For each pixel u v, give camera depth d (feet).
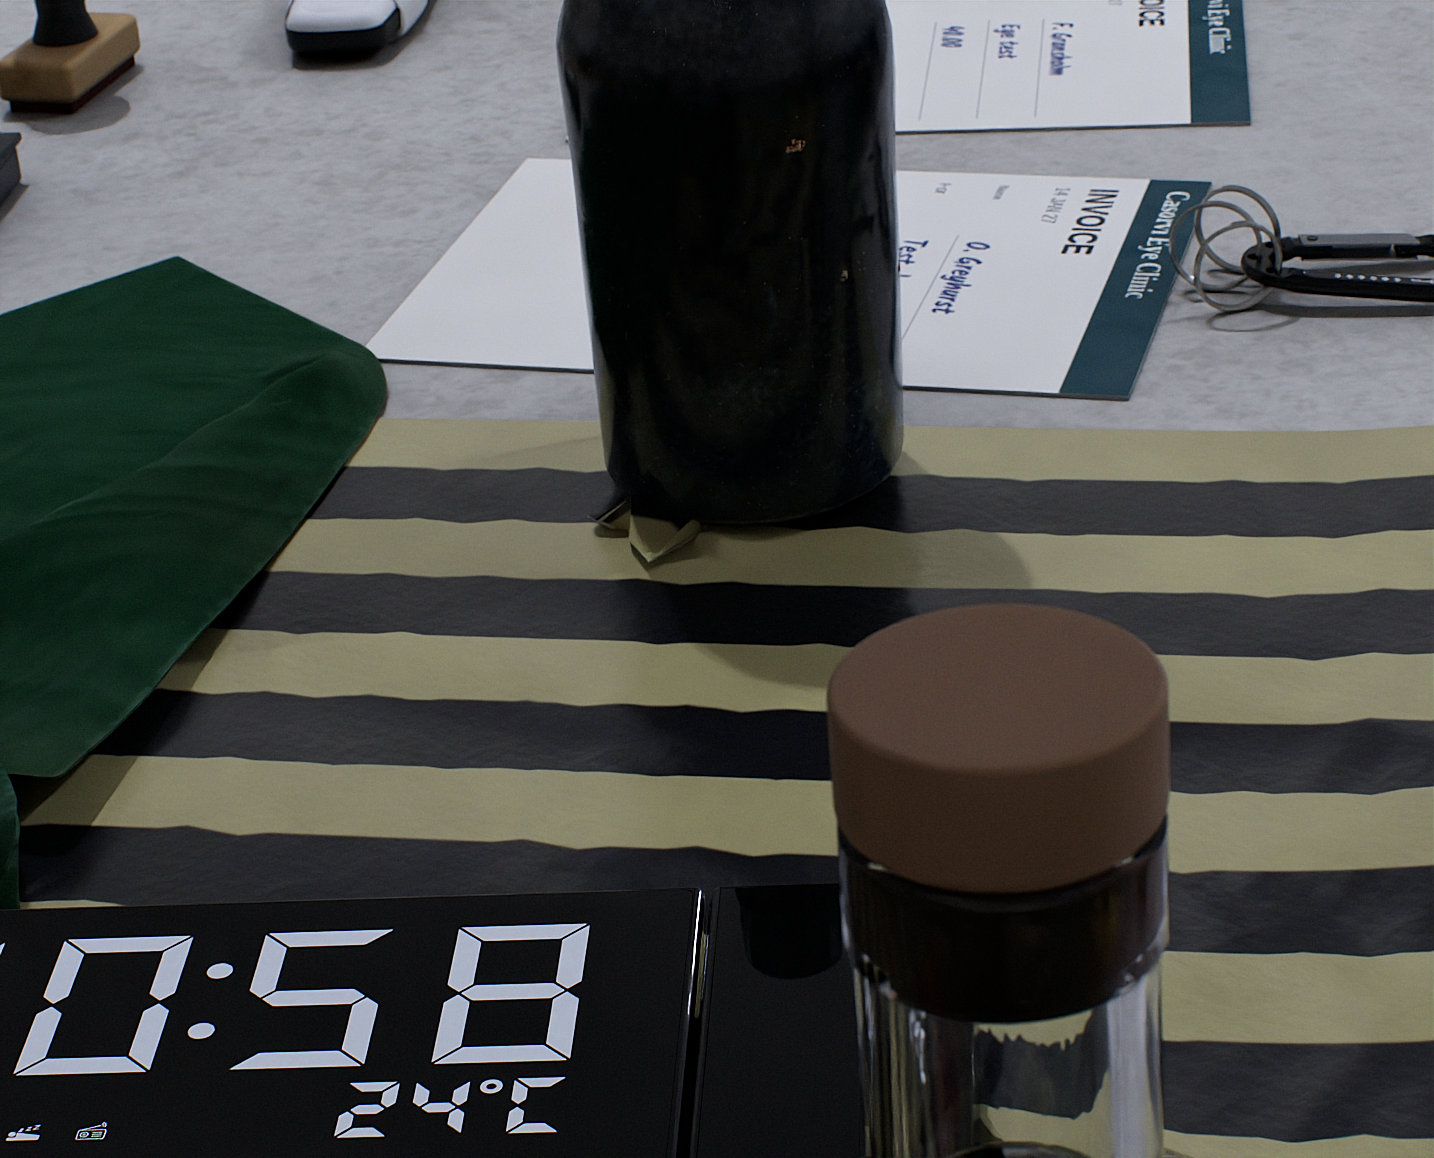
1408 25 3.638
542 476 2.807
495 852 2.300
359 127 3.587
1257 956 2.129
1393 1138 1.951
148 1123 1.820
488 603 2.617
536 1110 1.807
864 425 2.672
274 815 2.363
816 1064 1.825
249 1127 1.811
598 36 2.534
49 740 2.400
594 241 2.629
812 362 2.617
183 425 2.936
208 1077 1.854
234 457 2.809
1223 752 2.346
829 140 2.545
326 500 2.796
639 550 2.651
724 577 2.627
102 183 3.493
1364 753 2.324
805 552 2.654
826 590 2.598
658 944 1.937
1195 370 2.908
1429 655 2.431
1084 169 3.336
